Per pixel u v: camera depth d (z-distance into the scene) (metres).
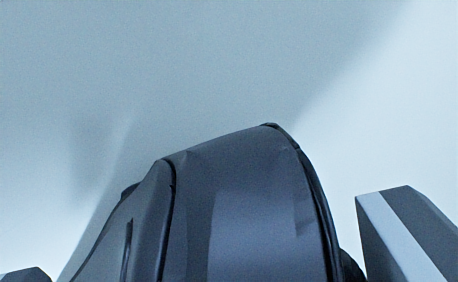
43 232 0.096
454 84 0.112
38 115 0.090
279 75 0.100
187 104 0.097
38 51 0.087
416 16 0.105
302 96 0.103
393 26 0.104
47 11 0.086
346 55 0.103
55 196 0.095
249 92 0.099
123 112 0.094
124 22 0.090
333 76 0.103
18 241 0.095
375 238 0.054
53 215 0.095
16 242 0.095
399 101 0.109
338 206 0.112
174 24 0.092
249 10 0.095
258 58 0.098
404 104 0.110
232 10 0.094
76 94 0.091
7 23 0.085
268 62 0.099
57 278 0.099
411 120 0.111
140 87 0.093
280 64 0.100
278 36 0.098
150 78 0.093
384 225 0.053
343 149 0.108
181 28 0.093
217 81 0.097
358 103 0.106
